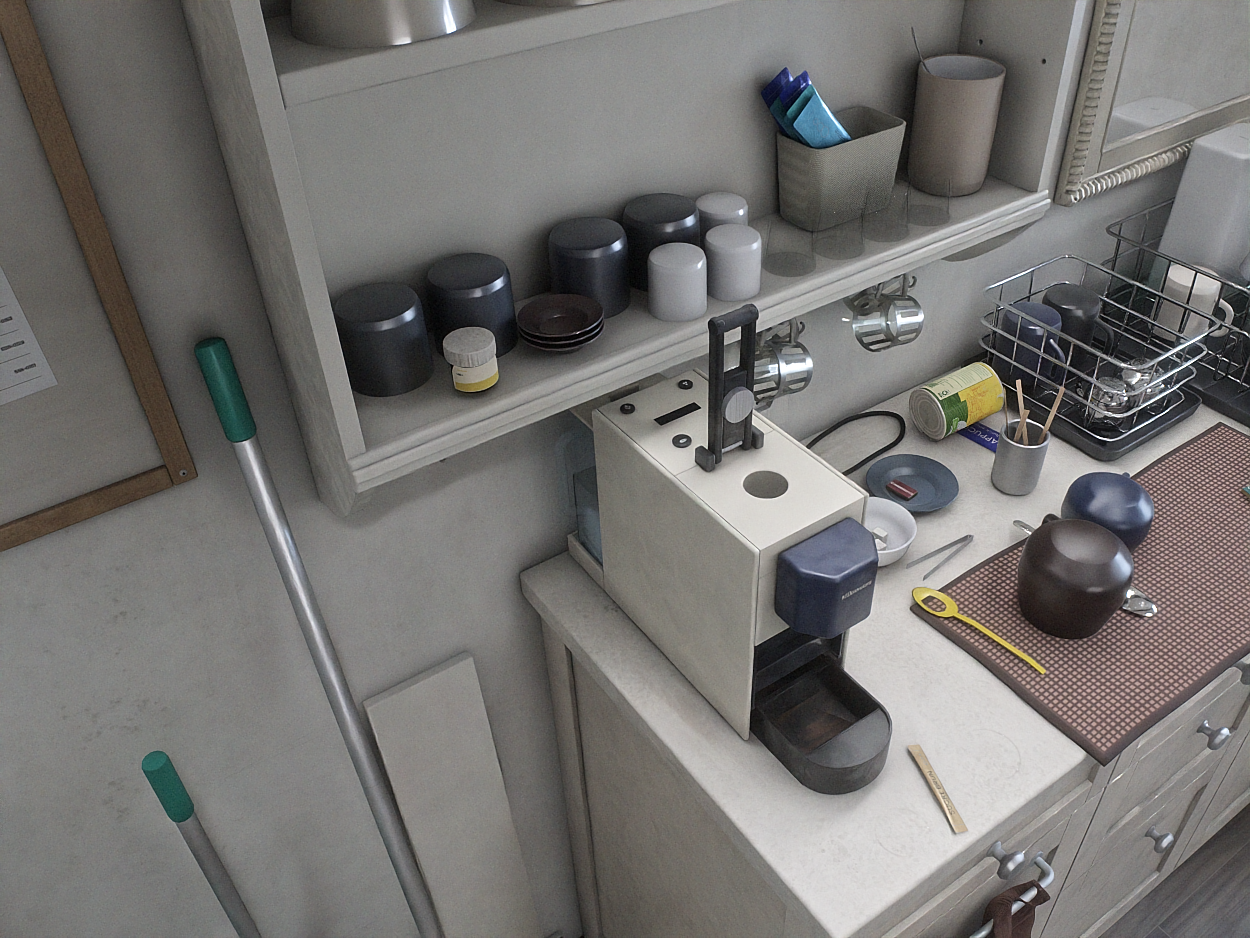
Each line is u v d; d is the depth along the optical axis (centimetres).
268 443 96.7
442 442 87.7
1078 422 143.0
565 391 92.7
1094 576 106.6
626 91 98.4
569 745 142.1
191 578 99.4
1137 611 114.6
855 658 112.2
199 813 115.6
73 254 77.5
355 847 134.1
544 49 91.4
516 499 118.5
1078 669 109.2
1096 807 122.8
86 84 73.2
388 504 108.5
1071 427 142.1
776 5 103.0
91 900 113.0
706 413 103.8
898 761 101.7
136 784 108.4
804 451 98.4
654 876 135.3
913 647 113.0
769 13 103.0
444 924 143.6
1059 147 142.6
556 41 76.0
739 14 101.0
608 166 101.6
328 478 94.4
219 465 95.0
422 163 90.5
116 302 80.5
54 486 85.8
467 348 88.0
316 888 133.9
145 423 87.6
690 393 106.6
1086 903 151.8
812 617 90.0
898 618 116.5
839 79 112.7
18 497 84.5
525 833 154.8
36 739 98.6
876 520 126.7
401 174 89.9
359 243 91.0
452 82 88.2
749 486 97.2
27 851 104.7
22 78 69.3
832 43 109.5
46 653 94.6
